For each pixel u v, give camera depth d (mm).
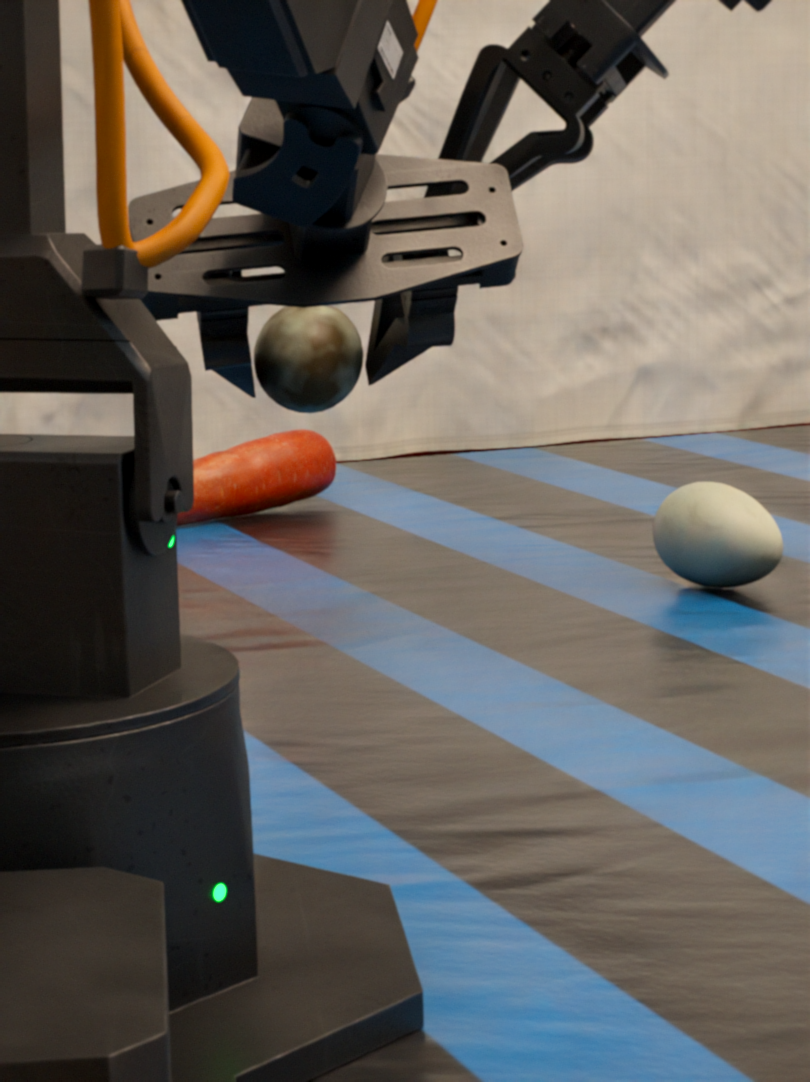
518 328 1601
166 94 634
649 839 759
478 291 1592
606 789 815
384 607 1115
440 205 987
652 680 964
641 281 1631
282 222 977
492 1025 611
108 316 591
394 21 865
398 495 1428
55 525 598
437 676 980
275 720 916
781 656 1000
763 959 652
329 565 1218
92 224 1491
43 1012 473
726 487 1132
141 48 641
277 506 1378
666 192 1627
